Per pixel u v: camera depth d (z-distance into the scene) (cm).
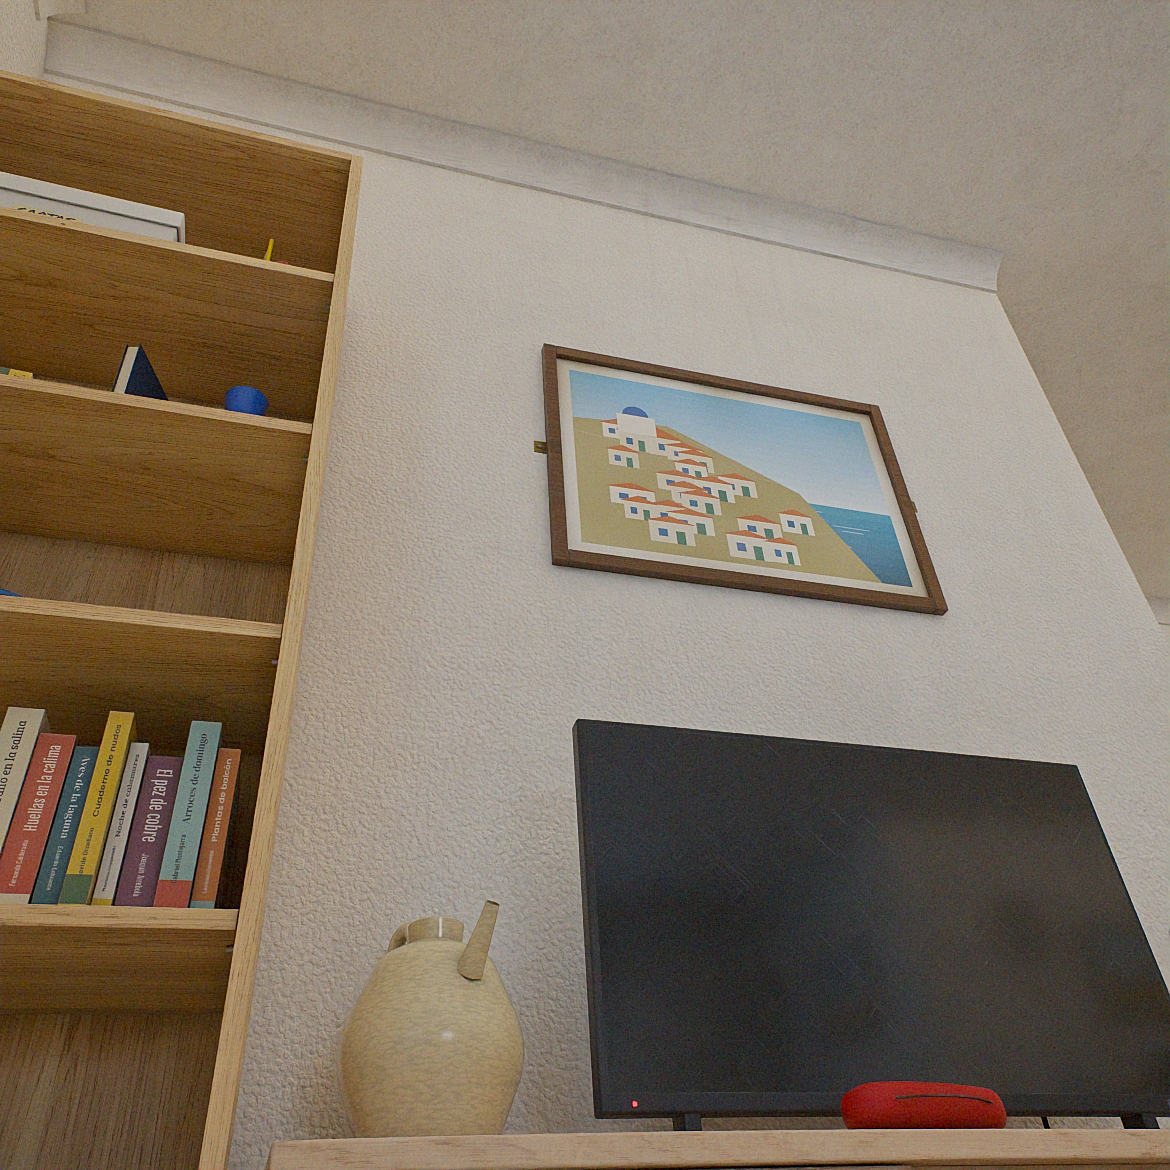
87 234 132.8
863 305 233.1
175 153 156.0
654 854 113.2
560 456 172.0
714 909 111.2
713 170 230.2
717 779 121.5
